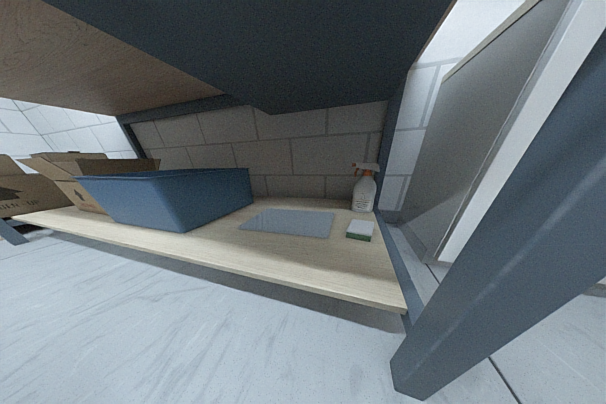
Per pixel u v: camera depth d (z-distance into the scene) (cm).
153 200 42.1
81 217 65.6
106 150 126.1
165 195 40.9
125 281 47.6
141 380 25.7
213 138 90.3
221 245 40.3
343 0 19.4
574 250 8.0
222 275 48.8
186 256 36.0
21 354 29.8
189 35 24.0
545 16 23.4
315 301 38.9
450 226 39.6
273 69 33.7
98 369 27.3
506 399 22.5
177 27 22.5
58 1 18.5
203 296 41.4
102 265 55.5
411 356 19.7
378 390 23.8
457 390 23.5
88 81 57.2
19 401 23.8
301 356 28.2
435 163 49.9
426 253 49.4
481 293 11.1
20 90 62.2
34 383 25.7
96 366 27.7
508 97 27.8
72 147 139.0
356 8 20.5
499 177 30.4
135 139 106.1
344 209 65.4
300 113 70.2
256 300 39.7
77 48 41.0
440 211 44.2
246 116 78.2
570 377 24.5
